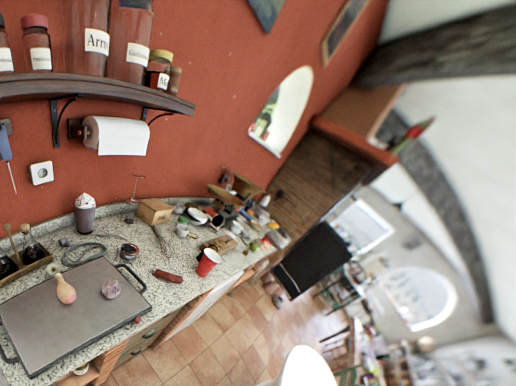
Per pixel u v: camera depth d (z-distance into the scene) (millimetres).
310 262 928
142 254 632
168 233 693
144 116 280
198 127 330
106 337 521
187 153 470
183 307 922
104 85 127
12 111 184
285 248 1089
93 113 252
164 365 1464
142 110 259
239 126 306
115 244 646
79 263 583
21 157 329
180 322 1059
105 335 499
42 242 646
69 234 663
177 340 1535
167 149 440
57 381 914
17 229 589
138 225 700
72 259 613
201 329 1578
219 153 474
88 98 194
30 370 454
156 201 648
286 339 1607
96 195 605
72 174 467
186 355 1495
